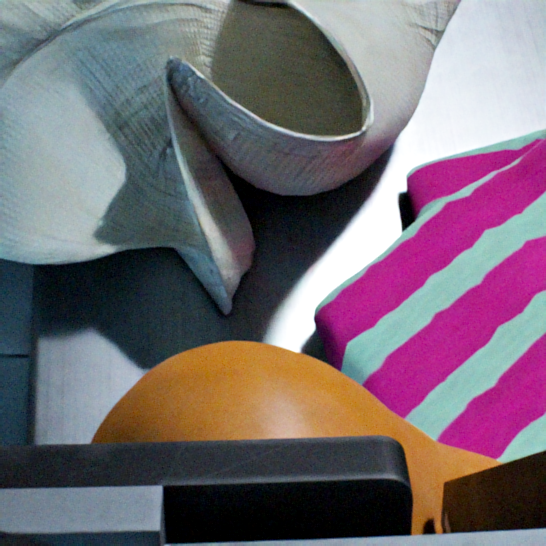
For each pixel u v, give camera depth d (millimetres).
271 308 379
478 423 340
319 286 388
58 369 352
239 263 355
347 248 399
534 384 351
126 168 380
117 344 361
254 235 394
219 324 372
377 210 411
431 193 403
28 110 359
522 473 156
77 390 350
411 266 378
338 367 358
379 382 348
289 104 421
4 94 358
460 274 377
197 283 379
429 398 345
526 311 371
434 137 436
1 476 119
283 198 406
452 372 352
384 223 409
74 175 362
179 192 387
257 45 402
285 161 353
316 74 424
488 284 376
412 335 359
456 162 415
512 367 356
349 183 416
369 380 349
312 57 420
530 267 385
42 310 363
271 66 413
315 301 384
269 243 394
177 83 347
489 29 477
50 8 373
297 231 399
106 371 355
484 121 446
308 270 390
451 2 432
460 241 385
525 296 375
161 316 369
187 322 370
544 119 453
